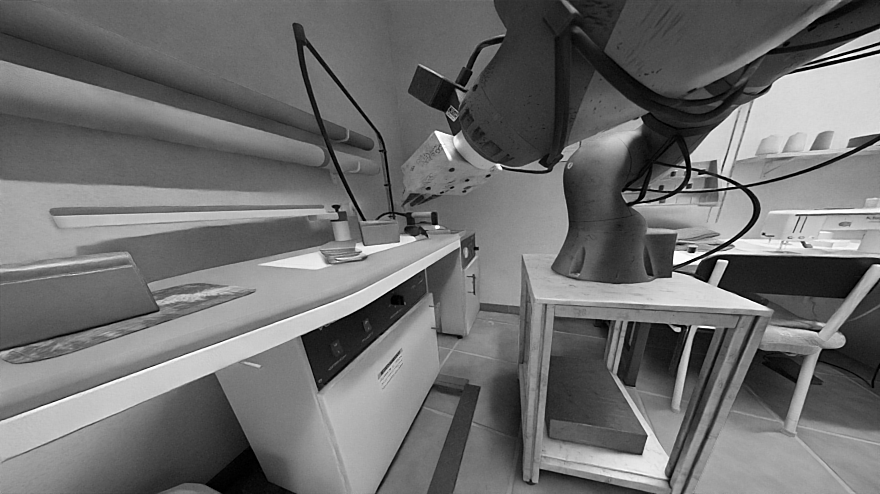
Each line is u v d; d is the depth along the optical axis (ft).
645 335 3.161
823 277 2.241
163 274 1.901
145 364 0.682
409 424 2.624
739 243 3.716
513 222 5.172
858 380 3.400
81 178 1.535
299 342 1.352
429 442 2.759
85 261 0.781
